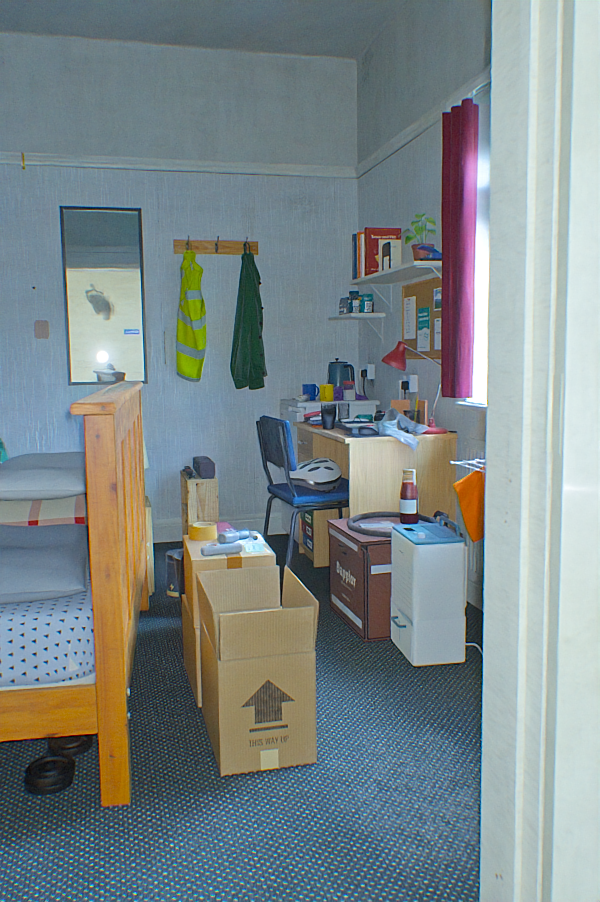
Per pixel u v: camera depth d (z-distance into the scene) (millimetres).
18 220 4346
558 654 1003
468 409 3345
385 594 3017
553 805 1029
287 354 4791
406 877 1658
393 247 4076
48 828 1851
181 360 4544
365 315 4378
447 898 1592
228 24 4167
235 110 4556
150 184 4490
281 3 3929
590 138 928
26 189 4338
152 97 4440
